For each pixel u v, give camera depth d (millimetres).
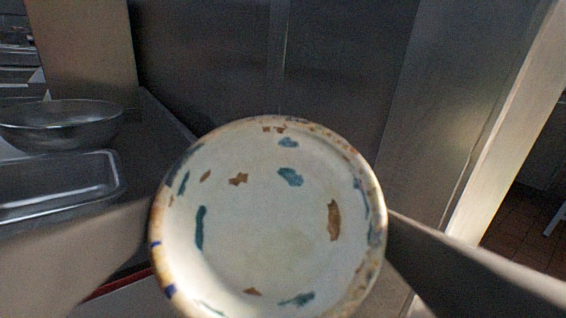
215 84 364
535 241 1802
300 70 215
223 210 109
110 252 64
